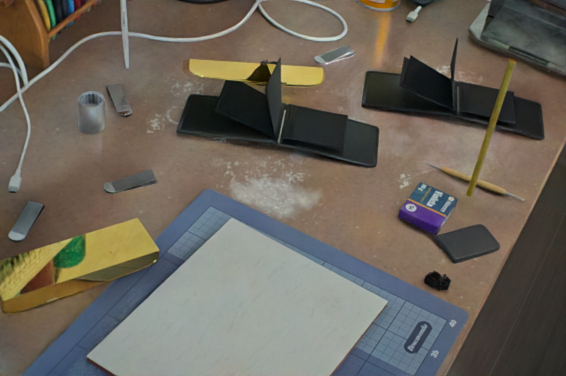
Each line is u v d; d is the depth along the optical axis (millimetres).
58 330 1002
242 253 1099
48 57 1305
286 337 1021
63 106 1261
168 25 1422
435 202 1194
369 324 1048
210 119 1268
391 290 1098
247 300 1051
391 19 1509
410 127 1320
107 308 1028
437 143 1302
